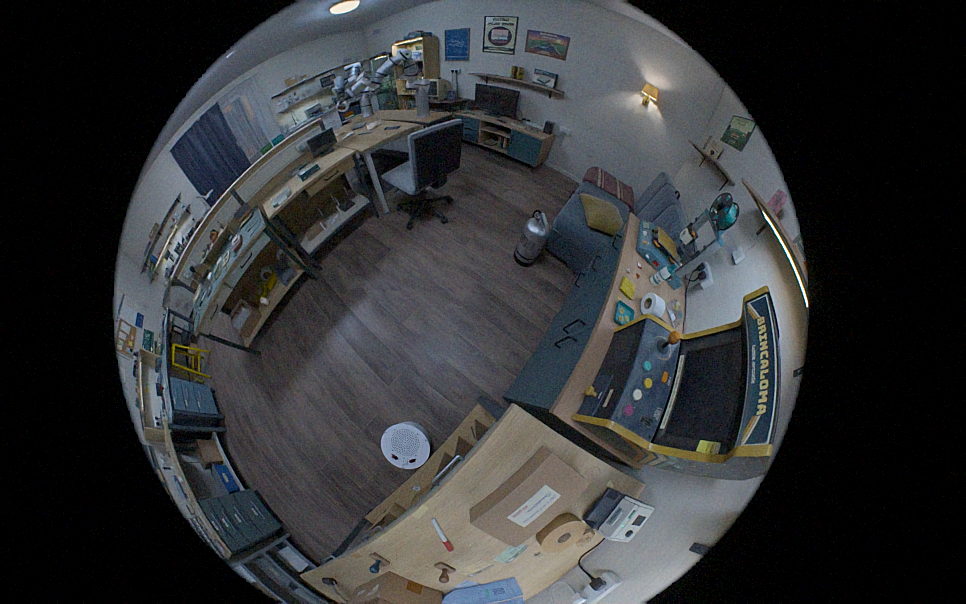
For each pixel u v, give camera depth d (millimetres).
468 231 1659
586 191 1351
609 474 316
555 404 466
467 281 1482
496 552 242
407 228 1652
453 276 1495
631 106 778
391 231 1660
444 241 1615
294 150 883
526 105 1573
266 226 875
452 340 1323
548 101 1367
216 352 1149
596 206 1131
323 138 946
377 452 1031
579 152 1717
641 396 291
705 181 472
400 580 161
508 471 346
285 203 864
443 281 1479
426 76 1527
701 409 161
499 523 248
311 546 510
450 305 1412
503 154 2230
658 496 197
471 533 275
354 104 2110
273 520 477
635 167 1331
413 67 826
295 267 1339
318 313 1373
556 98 1274
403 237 1633
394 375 1231
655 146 938
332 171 1021
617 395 335
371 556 204
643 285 596
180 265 401
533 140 1656
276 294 1247
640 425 261
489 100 1647
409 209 1764
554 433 377
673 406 240
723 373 142
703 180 496
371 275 1496
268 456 870
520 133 1670
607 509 227
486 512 262
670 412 238
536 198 1868
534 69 1050
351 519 774
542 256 1582
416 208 1768
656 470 288
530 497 272
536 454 351
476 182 1935
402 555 228
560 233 1310
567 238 1297
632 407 286
